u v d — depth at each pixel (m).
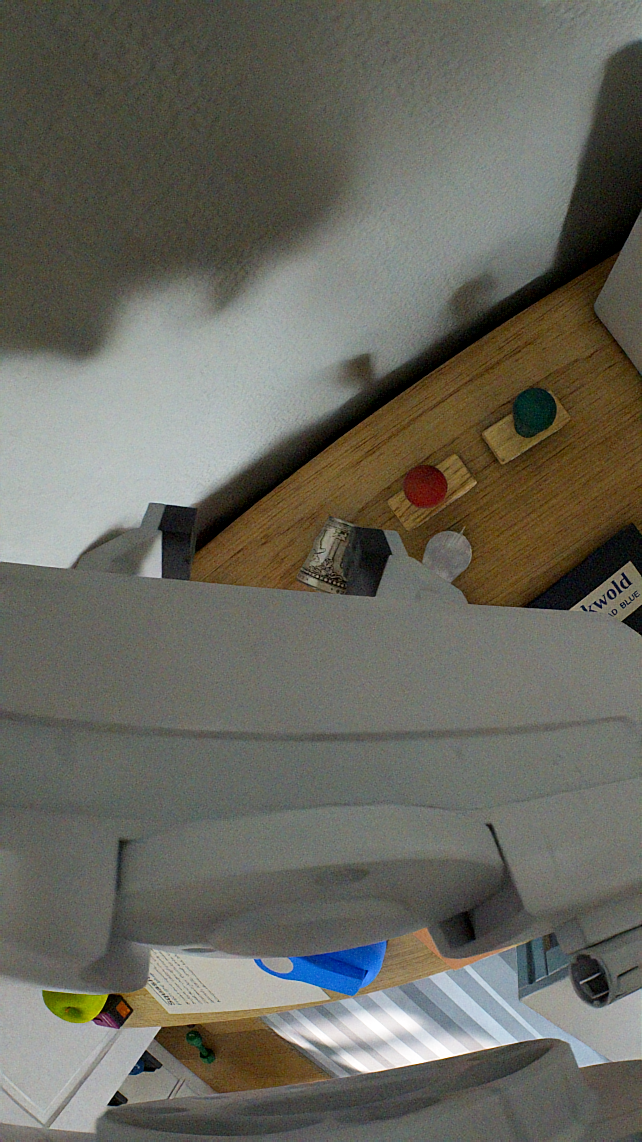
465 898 0.068
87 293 0.120
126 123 0.078
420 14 0.085
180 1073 1.469
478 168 0.169
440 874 0.055
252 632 0.087
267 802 0.063
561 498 0.325
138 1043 1.107
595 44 0.115
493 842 0.062
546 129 0.159
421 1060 1.269
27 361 0.126
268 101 0.095
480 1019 1.213
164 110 0.081
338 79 0.098
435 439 0.337
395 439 0.342
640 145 0.199
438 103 0.123
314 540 0.357
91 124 0.073
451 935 0.077
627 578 0.307
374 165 0.140
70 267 0.107
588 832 0.068
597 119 0.164
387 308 0.248
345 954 0.330
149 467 0.245
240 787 0.064
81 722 0.061
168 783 0.060
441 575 0.323
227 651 0.082
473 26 0.094
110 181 0.091
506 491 0.331
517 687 0.095
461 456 0.335
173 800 0.059
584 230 0.278
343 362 0.280
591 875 0.062
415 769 0.075
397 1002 1.258
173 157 0.096
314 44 0.083
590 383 0.315
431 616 0.107
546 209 0.229
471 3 0.085
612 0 0.094
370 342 0.276
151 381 0.182
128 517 0.279
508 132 0.152
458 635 0.104
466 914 0.082
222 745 0.069
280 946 0.059
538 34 0.104
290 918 0.051
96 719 0.062
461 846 0.053
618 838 0.068
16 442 0.153
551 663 0.104
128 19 0.054
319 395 0.303
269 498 0.361
